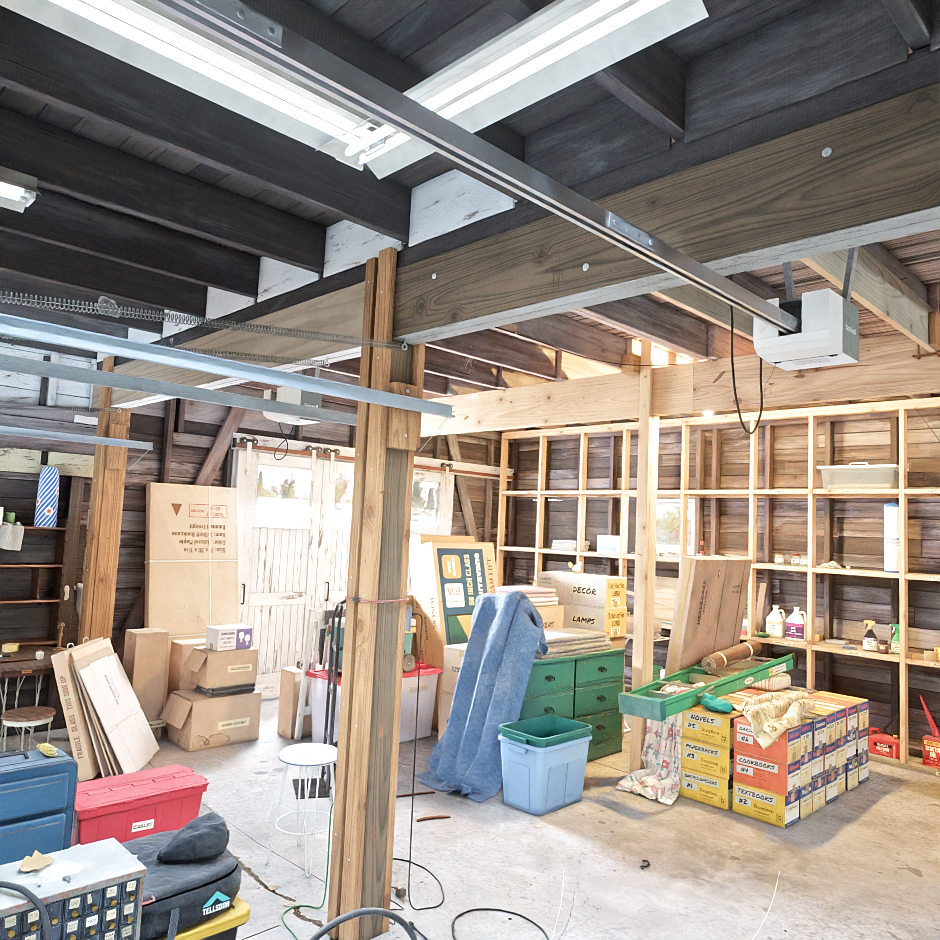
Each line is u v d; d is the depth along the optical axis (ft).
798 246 6.796
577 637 18.743
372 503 10.592
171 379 16.559
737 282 13.327
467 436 30.896
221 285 13.489
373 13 7.205
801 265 13.237
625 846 13.812
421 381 11.124
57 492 19.210
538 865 12.862
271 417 16.157
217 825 8.583
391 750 10.702
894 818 15.867
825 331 8.112
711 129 7.437
